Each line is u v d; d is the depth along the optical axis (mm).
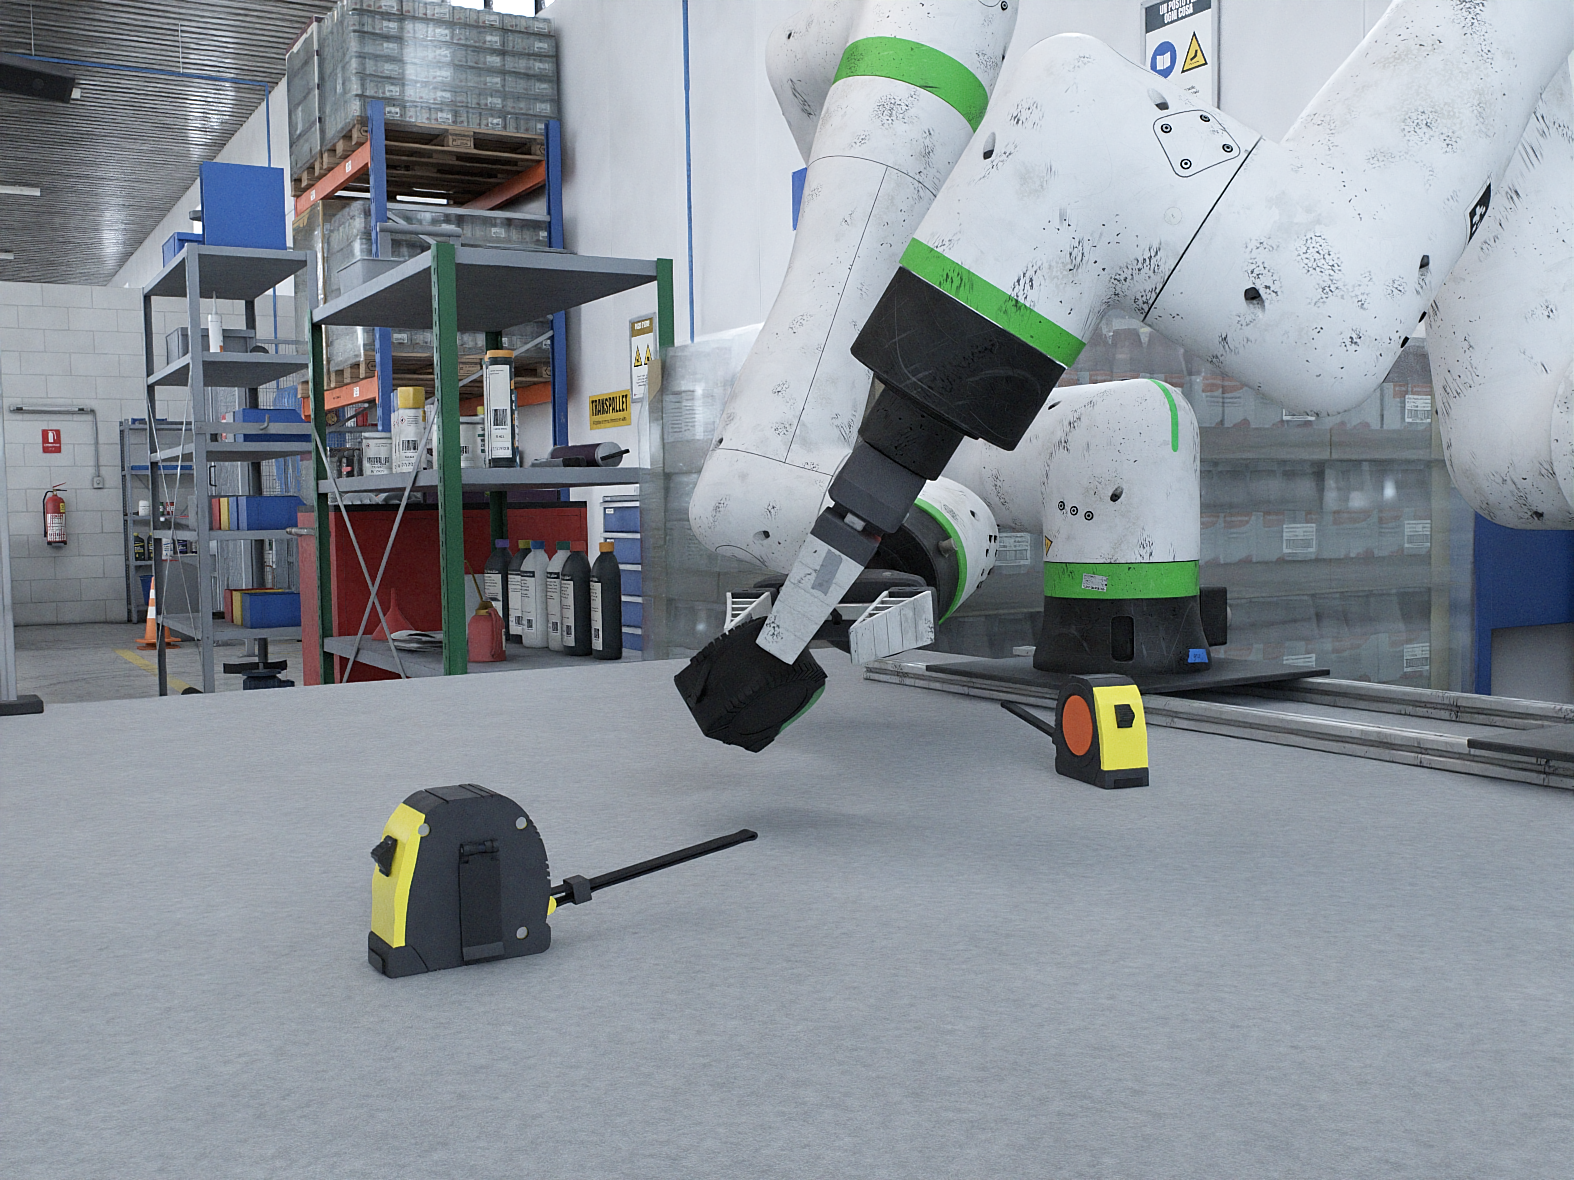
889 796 932
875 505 765
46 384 13696
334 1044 514
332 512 4090
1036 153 734
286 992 571
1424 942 608
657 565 2664
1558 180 988
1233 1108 446
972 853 777
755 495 1147
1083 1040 505
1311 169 728
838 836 822
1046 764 1035
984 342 751
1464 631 3499
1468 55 737
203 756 1135
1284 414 2489
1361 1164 407
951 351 753
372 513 4123
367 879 744
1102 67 735
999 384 759
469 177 9688
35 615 13728
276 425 5660
